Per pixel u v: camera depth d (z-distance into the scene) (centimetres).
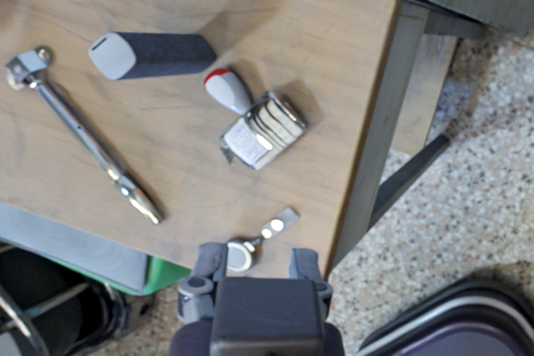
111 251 87.2
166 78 43.8
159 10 42.0
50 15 42.6
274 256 48.7
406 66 55.6
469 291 120.4
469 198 125.1
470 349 107.6
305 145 45.0
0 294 104.0
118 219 48.4
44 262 118.5
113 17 42.4
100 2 42.0
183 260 49.5
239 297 17.0
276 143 43.3
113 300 128.1
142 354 146.4
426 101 102.2
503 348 107.0
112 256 87.6
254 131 42.6
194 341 17.5
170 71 39.0
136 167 46.6
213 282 22.8
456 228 127.9
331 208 46.8
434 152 104.4
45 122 45.7
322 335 16.6
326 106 43.7
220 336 15.2
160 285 94.8
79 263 88.8
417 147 105.4
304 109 43.9
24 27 43.1
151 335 144.0
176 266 96.4
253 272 49.4
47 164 47.0
